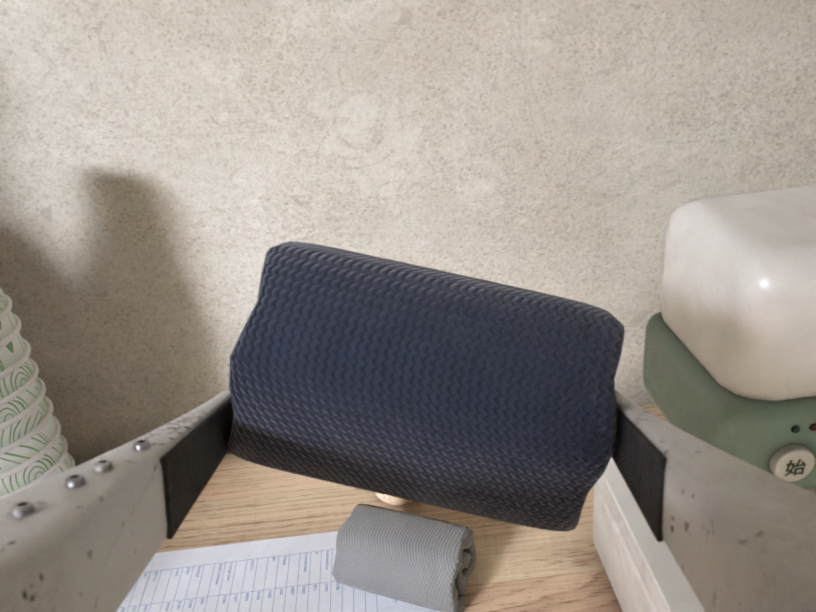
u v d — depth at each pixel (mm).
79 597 103
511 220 579
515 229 582
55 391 621
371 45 512
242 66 513
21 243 560
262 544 547
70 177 540
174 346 609
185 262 576
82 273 575
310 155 544
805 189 347
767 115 554
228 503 593
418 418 152
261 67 514
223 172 546
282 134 536
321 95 525
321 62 515
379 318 158
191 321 600
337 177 553
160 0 490
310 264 164
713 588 107
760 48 531
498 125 544
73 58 503
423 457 157
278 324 156
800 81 544
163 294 587
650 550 396
